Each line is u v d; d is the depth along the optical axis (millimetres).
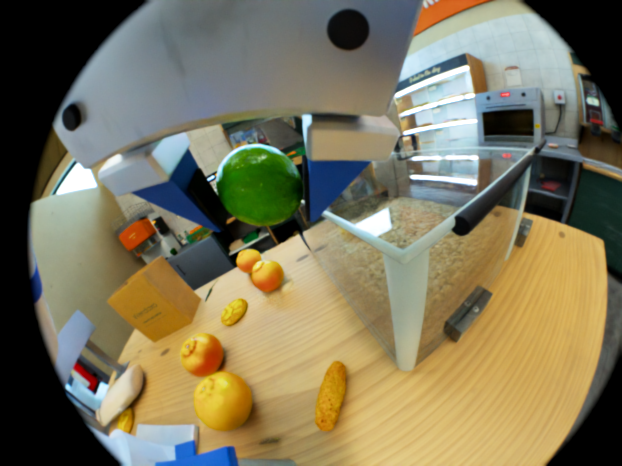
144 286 260
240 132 1636
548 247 185
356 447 102
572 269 129
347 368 181
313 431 124
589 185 383
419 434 96
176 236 1816
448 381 128
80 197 637
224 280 491
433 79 1178
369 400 141
